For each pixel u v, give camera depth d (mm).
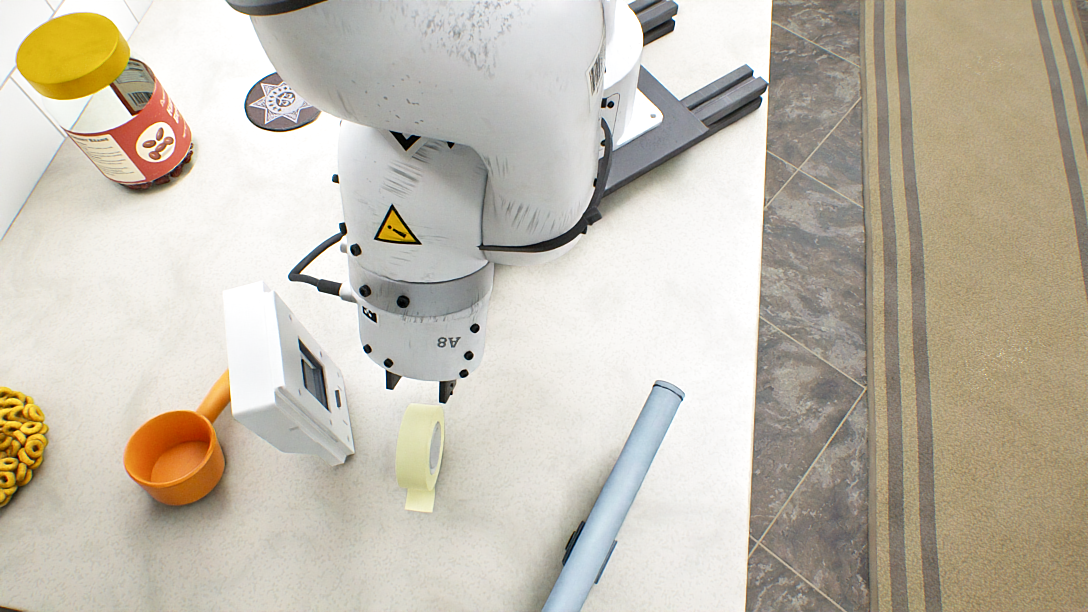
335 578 444
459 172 300
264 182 592
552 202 275
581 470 473
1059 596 1257
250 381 369
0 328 533
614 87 488
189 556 452
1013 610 1248
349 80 228
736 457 475
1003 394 1436
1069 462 1368
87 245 567
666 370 505
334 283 396
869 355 1482
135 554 454
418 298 340
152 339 526
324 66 226
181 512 466
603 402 495
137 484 475
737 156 594
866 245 1610
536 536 454
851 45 1912
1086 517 1319
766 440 1407
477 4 208
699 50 652
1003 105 1796
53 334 530
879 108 1798
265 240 565
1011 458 1375
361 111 243
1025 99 1804
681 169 589
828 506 1345
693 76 637
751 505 1349
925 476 1362
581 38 225
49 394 507
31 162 587
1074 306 1525
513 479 471
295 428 393
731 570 441
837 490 1358
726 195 575
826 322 1526
